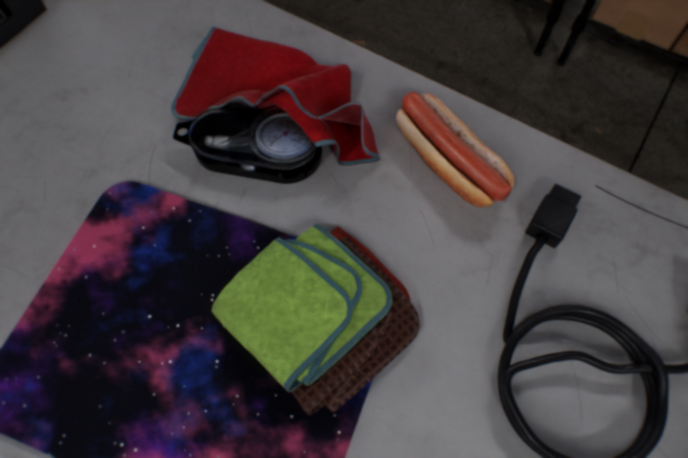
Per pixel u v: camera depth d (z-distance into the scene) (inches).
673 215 18.53
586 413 15.76
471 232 18.27
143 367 16.18
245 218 18.51
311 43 21.91
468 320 16.96
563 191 18.12
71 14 22.62
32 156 19.61
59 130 20.10
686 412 15.77
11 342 16.51
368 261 17.15
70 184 19.10
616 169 19.32
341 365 15.38
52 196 18.90
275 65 20.44
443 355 16.50
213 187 19.04
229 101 18.90
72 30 22.24
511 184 17.69
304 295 15.89
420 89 20.89
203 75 21.03
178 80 21.10
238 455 15.13
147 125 20.19
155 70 21.32
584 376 16.22
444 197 18.85
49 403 15.74
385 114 20.38
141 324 16.74
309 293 15.92
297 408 15.67
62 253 17.97
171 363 16.23
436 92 20.82
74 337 16.57
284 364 14.76
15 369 16.16
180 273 17.46
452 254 17.93
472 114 20.37
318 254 16.57
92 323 16.76
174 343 16.49
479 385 16.11
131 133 20.03
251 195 18.90
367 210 18.64
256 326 15.36
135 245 17.89
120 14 22.62
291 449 15.19
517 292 16.90
